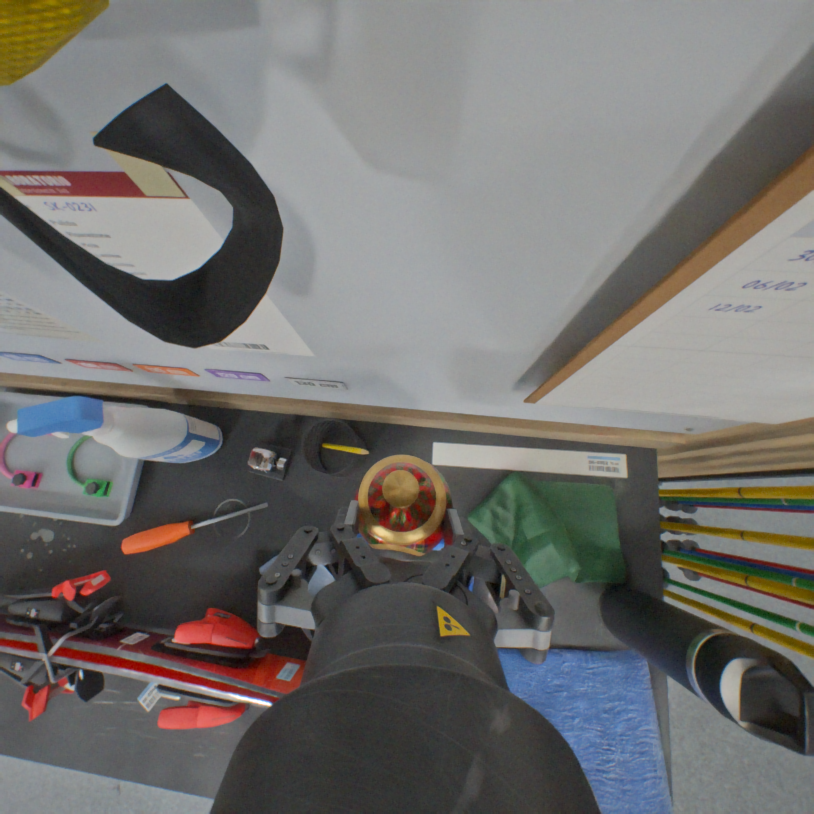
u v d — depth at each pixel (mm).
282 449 637
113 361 458
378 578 172
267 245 98
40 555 636
